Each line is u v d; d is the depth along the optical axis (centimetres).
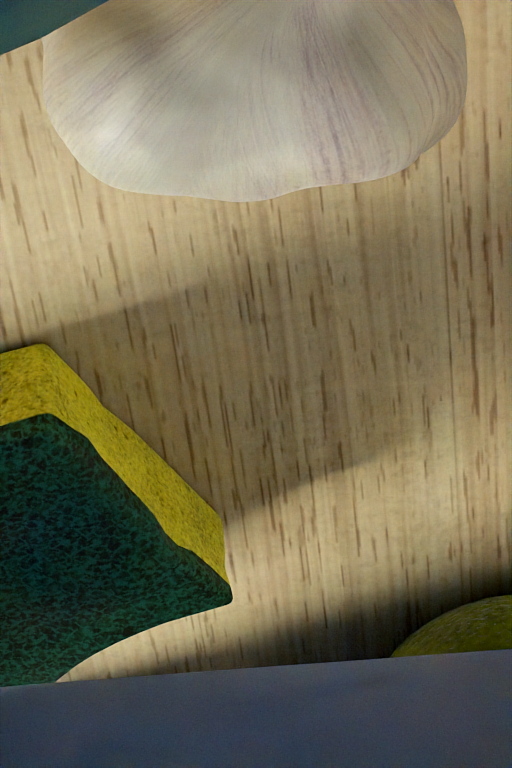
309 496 45.8
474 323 42.9
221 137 32.3
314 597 48.1
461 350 43.4
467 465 45.7
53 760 5.3
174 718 5.6
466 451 45.4
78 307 41.4
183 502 44.1
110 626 43.9
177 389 43.2
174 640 48.5
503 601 46.4
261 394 43.6
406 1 32.6
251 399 43.6
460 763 5.1
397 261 41.5
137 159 32.5
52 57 32.8
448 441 45.1
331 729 5.4
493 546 47.6
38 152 38.8
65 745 5.5
